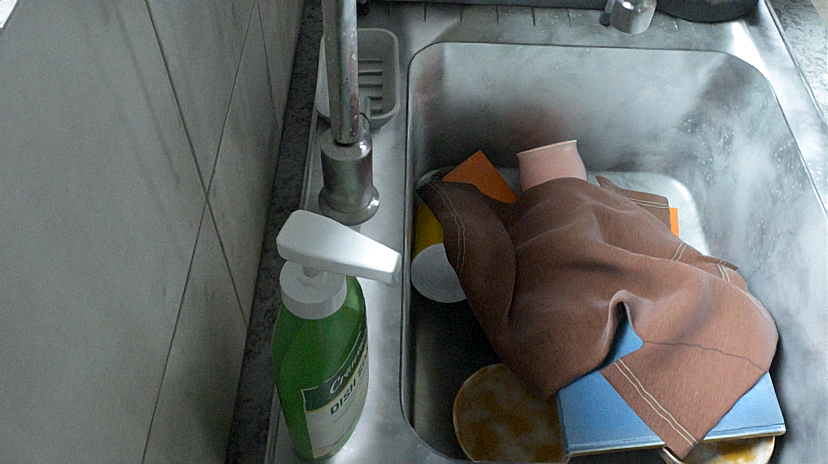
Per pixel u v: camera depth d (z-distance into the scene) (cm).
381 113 67.7
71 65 23.5
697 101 80.2
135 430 30.6
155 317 32.6
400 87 70.4
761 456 63.2
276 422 49.1
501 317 66.4
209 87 40.6
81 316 24.9
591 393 62.1
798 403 63.9
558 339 63.1
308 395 38.6
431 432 68.4
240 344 51.2
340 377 39.5
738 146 77.4
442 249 69.8
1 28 19.5
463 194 76.5
